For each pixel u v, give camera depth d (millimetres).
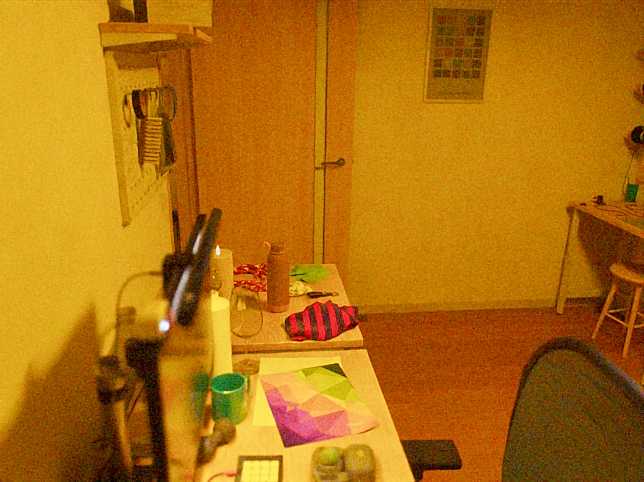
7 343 719
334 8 2575
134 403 1198
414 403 2398
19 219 763
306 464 1030
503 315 3274
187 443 734
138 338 560
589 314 3305
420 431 2213
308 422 1151
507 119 2970
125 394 895
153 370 550
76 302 989
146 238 1592
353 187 3000
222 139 2720
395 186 3025
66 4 961
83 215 1037
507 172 3074
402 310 3291
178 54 2596
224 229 2877
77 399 982
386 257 3164
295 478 994
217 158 2748
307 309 1537
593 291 3264
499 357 2794
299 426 1138
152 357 545
